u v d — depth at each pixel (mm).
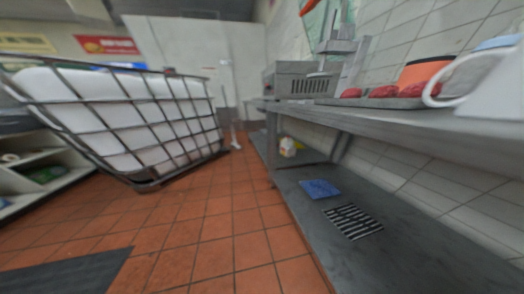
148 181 1203
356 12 785
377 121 174
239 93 2831
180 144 1259
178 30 2060
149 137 1037
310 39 1216
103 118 800
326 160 1213
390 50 668
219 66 2388
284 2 1514
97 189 1244
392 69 676
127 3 2455
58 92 654
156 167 1148
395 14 623
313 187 845
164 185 1243
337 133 1048
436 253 485
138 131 966
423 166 635
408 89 259
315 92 851
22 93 629
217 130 1630
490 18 412
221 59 2329
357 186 853
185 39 2140
